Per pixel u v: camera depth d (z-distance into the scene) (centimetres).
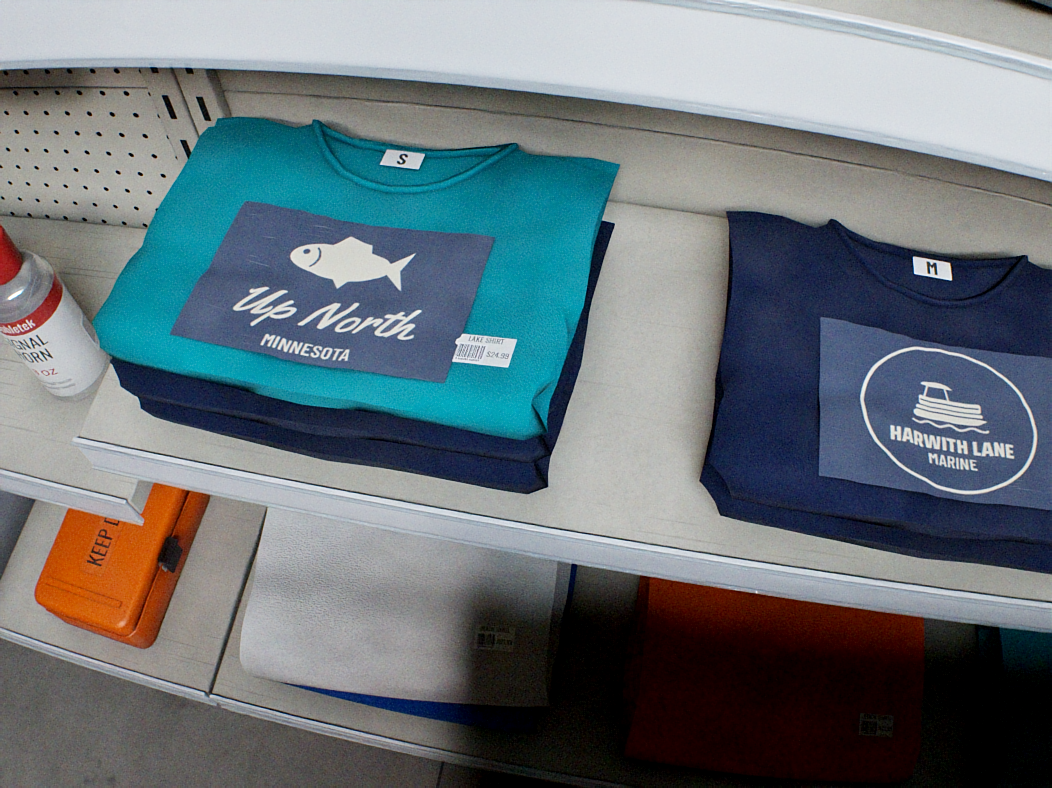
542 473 57.8
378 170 61.7
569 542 56.6
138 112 70.0
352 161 62.2
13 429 72.8
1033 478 50.6
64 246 83.1
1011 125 23.6
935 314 58.4
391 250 56.5
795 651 84.0
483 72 26.2
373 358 51.1
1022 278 60.1
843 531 53.2
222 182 58.7
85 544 88.5
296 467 58.8
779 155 62.6
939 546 52.7
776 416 52.7
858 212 65.7
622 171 67.2
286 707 87.9
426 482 58.2
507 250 55.8
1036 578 54.0
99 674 102.9
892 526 51.3
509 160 61.5
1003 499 49.9
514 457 53.9
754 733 80.5
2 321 63.3
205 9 25.5
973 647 89.5
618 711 87.6
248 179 59.1
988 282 60.4
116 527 89.5
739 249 59.2
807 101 24.8
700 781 83.9
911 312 58.2
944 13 23.1
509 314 52.9
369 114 66.7
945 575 54.4
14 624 91.6
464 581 81.1
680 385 61.5
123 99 68.9
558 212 57.2
